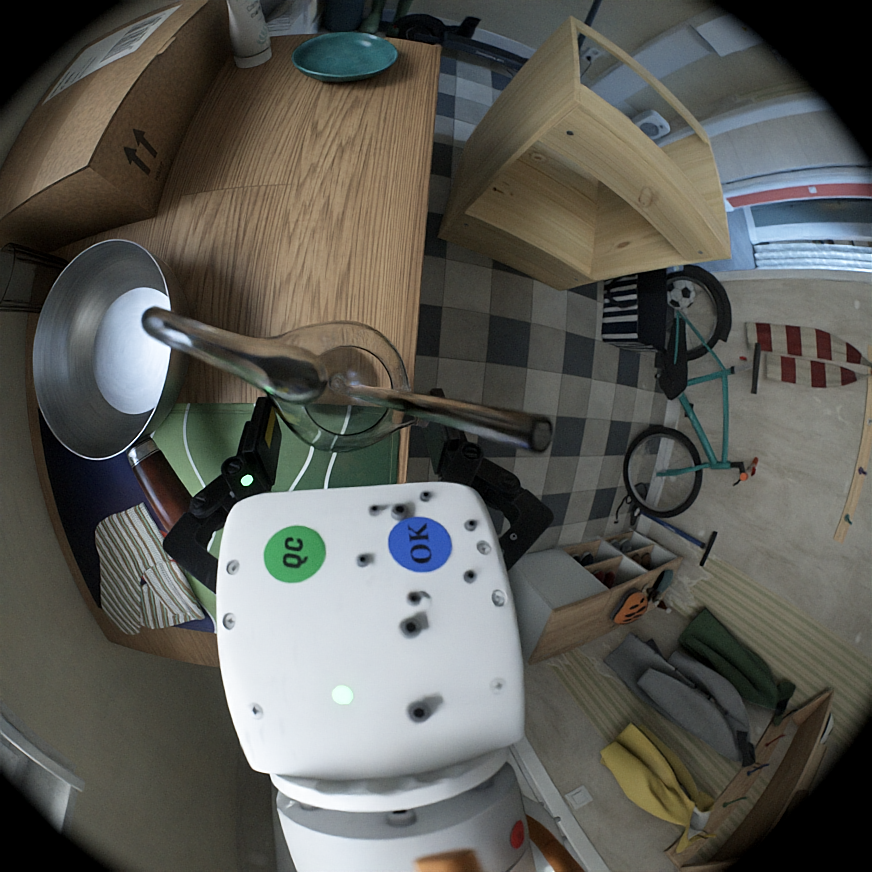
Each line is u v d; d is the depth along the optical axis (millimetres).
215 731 479
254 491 109
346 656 65
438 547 93
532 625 1129
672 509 1205
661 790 268
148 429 172
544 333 1203
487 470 136
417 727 53
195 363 224
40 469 182
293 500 101
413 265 250
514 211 837
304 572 81
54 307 121
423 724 54
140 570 238
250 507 97
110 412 200
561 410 1317
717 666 685
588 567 1310
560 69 252
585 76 743
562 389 1291
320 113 180
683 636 993
